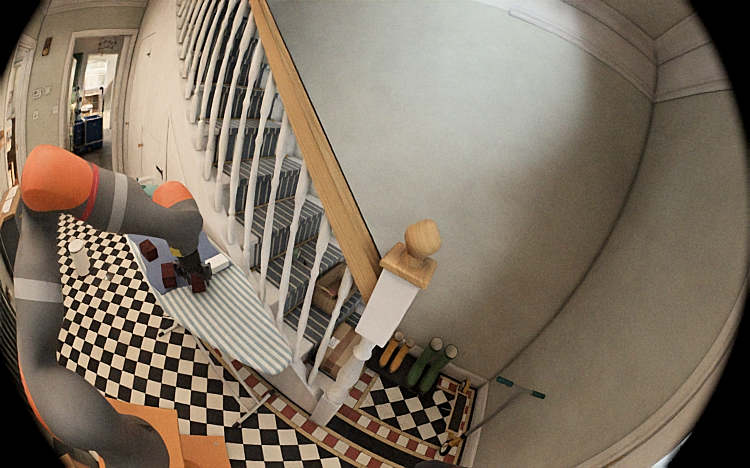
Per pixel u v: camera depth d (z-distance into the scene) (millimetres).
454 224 1363
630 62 564
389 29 1204
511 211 1192
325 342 817
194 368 1055
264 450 802
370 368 1529
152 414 347
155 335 1084
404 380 1506
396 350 1750
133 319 1067
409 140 1357
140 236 753
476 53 1041
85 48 1739
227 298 723
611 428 264
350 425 1110
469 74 1098
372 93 1375
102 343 758
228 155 1237
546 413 679
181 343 1151
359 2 1215
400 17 1149
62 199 172
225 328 621
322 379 1172
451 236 1389
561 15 710
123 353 825
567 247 1068
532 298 1227
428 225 531
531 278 1210
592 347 673
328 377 1196
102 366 640
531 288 1220
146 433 253
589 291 922
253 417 960
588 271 1014
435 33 1100
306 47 1479
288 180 1503
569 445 392
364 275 626
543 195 1084
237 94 1286
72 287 843
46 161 123
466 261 1381
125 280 1266
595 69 729
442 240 1420
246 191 1219
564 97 886
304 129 596
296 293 1282
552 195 1059
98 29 813
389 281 575
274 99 1577
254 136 1344
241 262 965
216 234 968
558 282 1129
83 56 1818
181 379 945
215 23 714
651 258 504
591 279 950
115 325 932
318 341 1189
